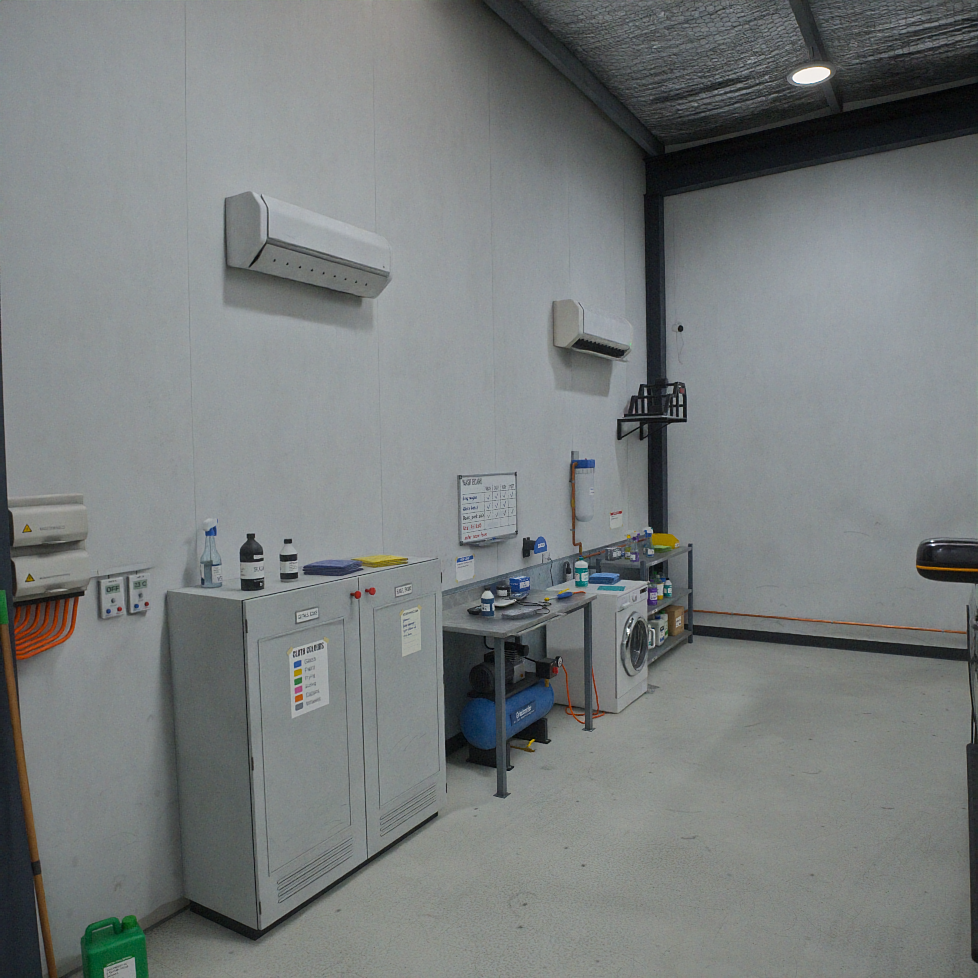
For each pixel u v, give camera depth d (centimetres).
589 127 644.7
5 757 229.2
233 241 322.5
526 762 458.5
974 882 243.7
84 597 273.3
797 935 284.0
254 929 287.8
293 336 359.9
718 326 740.8
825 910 299.1
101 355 278.0
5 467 229.4
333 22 378.8
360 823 332.7
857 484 683.8
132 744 289.6
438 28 456.2
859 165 668.3
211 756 292.9
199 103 312.1
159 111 296.1
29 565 245.6
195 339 313.0
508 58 527.9
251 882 285.2
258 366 342.0
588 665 507.6
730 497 743.4
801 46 572.6
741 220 724.1
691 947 279.6
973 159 622.4
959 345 636.3
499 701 410.3
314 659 308.4
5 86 245.7
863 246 670.7
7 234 248.2
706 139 736.7
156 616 298.8
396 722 354.0
